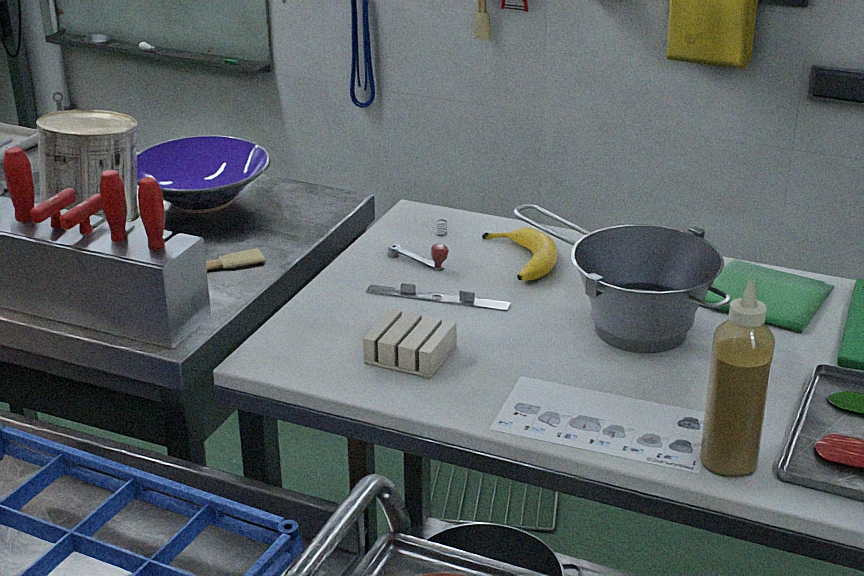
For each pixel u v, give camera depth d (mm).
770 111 2889
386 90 3277
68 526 1709
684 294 1664
